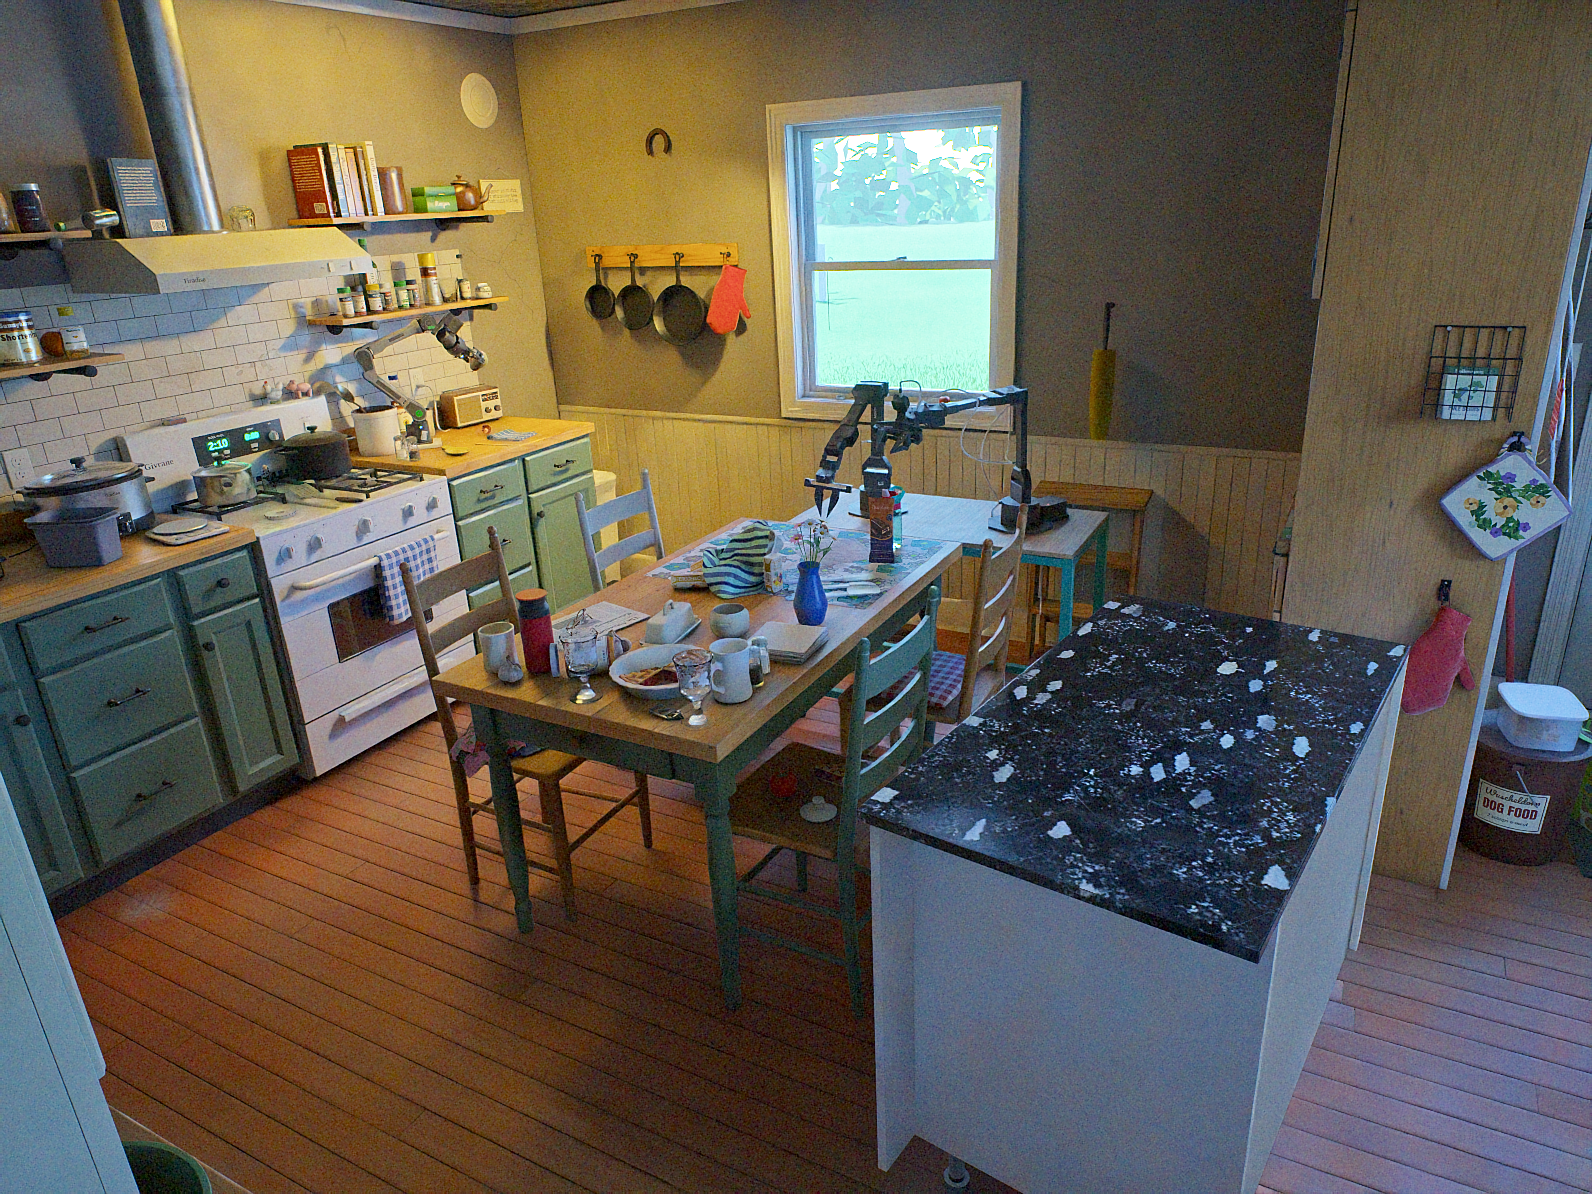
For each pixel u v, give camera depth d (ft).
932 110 12.751
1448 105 7.330
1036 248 12.737
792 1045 7.806
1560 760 8.916
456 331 13.537
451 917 9.405
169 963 8.986
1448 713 8.640
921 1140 6.977
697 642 8.598
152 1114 7.470
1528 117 7.146
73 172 10.540
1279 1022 5.528
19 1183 2.270
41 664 8.983
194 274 10.243
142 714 9.799
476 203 14.280
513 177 15.665
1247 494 12.526
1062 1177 5.811
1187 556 13.101
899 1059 6.061
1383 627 8.659
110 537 9.610
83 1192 2.396
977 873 5.495
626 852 10.216
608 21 14.449
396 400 13.474
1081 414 13.143
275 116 12.308
